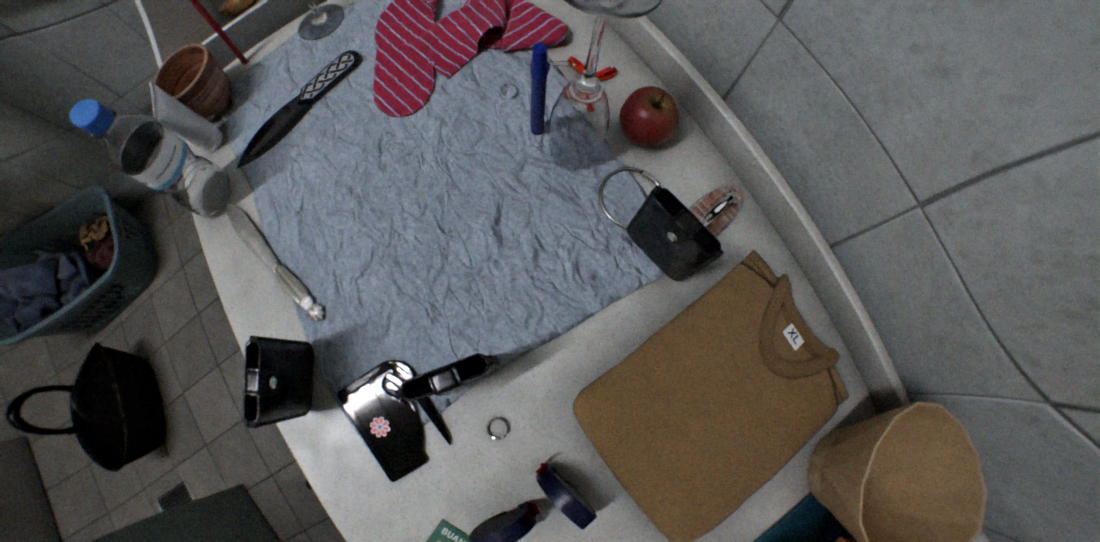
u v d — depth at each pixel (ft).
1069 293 0.701
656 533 1.291
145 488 3.804
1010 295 0.784
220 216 1.463
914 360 1.187
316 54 1.584
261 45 1.606
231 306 1.404
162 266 4.267
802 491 1.309
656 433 1.248
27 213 3.524
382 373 1.352
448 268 1.431
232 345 4.126
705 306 1.302
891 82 0.809
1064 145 0.614
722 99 1.379
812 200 1.343
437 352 1.383
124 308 4.131
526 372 1.379
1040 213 0.673
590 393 1.243
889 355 1.309
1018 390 0.869
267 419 1.059
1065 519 0.961
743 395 1.275
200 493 3.825
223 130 1.529
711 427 1.257
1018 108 0.627
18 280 3.317
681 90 1.491
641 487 1.220
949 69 0.678
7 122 2.895
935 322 1.034
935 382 1.120
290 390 1.181
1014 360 0.845
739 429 1.253
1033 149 0.638
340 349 1.380
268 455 3.937
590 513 1.144
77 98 2.988
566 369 1.382
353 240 1.445
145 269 4.001
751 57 1.217
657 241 1.261
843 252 1.324
